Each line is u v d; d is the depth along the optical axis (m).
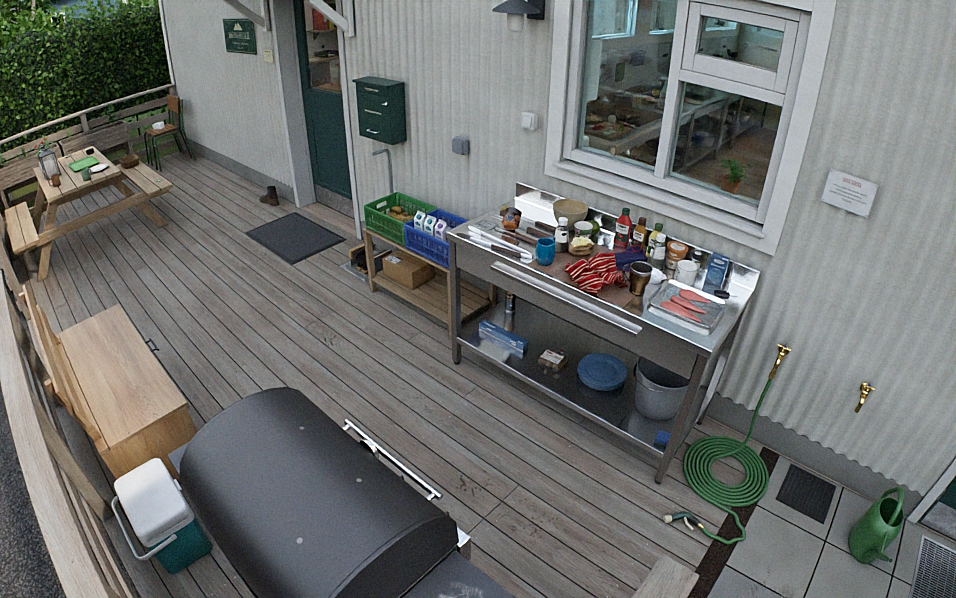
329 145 4.510
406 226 3.192
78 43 5.744
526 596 1.983
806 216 2.021
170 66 5.937
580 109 2.619
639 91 5.502
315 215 4.817
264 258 4.166
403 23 3.085
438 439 2.688
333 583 0.966
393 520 1.092
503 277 2.561
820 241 2.029
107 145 5.423
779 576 1.981
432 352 3.254
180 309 3.564
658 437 2.369
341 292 3.775
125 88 6.589
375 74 3.455
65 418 2.618
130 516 1.809
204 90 5.518
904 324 1.881
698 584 1.995
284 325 3.443
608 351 2.944
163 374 2.363
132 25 6.266
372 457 1.308
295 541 1.040
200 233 4.539
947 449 1.894
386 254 3.963
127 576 1.894
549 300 2.420
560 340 3.022
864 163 1.770
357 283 3.875
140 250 4.287
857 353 2.076
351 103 3.761
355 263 4.085
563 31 2.387
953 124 1.455
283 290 3.787
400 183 3.765
